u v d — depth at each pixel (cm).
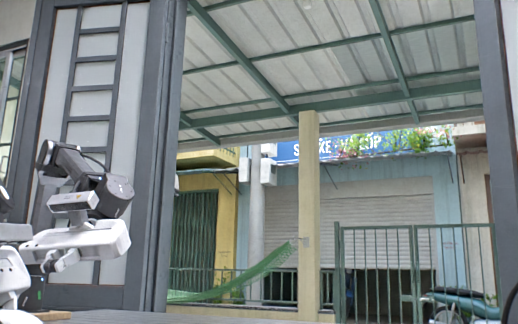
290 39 377.9
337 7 336.1
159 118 211.7
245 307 451.2
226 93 478.0
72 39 228.1
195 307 475.5
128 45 221.6
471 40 362.6
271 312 440.3
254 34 374.0
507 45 148.9
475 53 378.6
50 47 228.2
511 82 145.9
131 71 217.8
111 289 191.1
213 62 421.2
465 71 398.2
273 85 451.0
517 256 133.6
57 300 194.0
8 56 277.9
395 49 372.7
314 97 473.5
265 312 442.8
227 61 415.3
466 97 452.6
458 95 445.5
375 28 356.3
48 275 199.4
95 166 209.1
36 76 223.1
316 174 451.2
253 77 414.0
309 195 442.5
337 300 421.0
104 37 225.1
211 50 400.2
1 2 290.8
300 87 451.2
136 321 117.6
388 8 334.0
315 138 457.7
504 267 136.4
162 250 205.1
